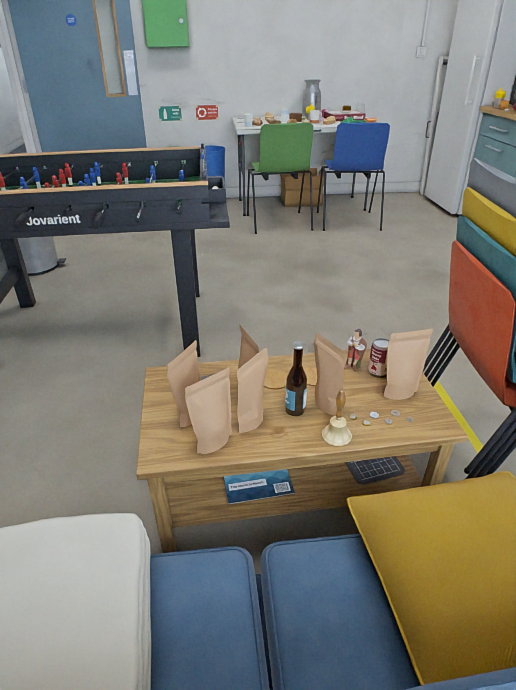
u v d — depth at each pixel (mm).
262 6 3751
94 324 2601
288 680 802
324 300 2813
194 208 1885
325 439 1259
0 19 3467
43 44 3569
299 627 870
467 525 896
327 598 914
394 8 3848
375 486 1476
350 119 3857
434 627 767
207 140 4288
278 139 3391
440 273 3122
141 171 2471
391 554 888
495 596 781
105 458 1774
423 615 788
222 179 2256
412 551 871
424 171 4536
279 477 1504
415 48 4033
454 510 928
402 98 4254
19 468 1733
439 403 1384
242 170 3910
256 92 4106
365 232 3773
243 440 1265
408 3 3836
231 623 878
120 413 1987
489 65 3411
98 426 1921
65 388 2129
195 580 948
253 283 3011
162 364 2280
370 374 1505
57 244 3614
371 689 777
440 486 1014
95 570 858
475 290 1322
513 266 1111
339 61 4034
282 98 4155
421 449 1317
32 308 2761
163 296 2872
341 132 3393
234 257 3364
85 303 2806
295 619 883
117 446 1827
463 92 3687
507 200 1135
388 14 3868
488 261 1238
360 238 3662
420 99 4274
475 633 748
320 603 906
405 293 2883
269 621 898
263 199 4545
